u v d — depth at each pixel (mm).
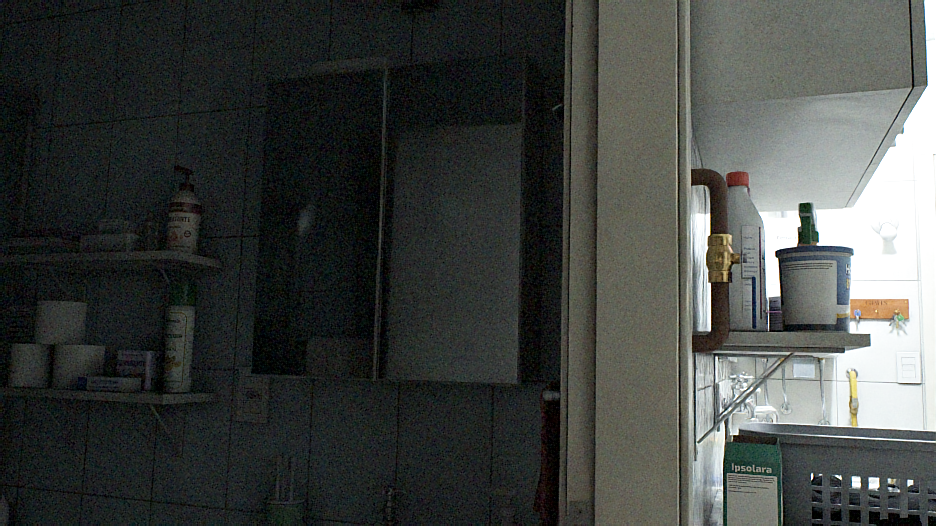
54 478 1921
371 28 1767
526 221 1464
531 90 1511
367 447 1649
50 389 1739
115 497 1855
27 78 2114
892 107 1188
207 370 1807
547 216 1575
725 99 1190
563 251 1069
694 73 1210
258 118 1843
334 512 1657
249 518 1724
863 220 3235
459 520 1562
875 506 1571
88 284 1958
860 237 3231
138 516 1824
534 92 1532
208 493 1767
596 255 1036
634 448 990
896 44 1118
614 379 1008
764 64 1176
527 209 1472
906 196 3192
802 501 1600
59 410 1941
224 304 1813
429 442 1603
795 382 3250
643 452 985
